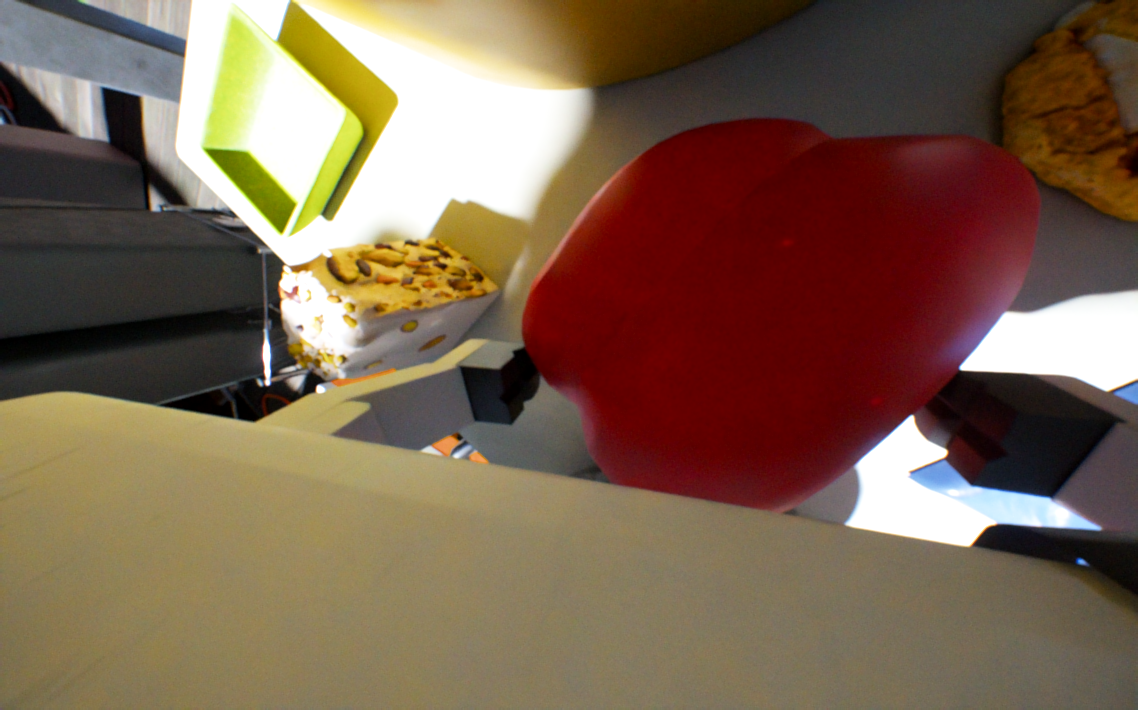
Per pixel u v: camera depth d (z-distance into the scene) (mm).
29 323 608
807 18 84
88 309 655
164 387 819
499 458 176
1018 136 71
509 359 71
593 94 110
